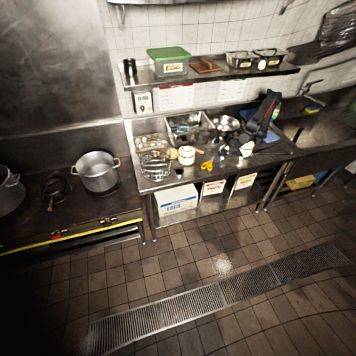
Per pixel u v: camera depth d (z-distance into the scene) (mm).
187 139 1384
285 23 1293
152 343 1312
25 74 1083
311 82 1696
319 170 1678
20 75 1083
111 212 1287
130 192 1400
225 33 1214
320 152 1455
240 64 1160
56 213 1277
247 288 1546
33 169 1487
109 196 1375
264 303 1474
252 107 1676
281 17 1262
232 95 1566
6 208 1191
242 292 1527
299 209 2053
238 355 1288
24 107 1190
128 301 1479
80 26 1003
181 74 1112
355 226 1929
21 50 1024
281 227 1912
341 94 1875
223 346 1308
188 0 822
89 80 1188
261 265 1668
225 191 1913
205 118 1476
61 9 963
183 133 1328
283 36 1341
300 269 1642
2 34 993
